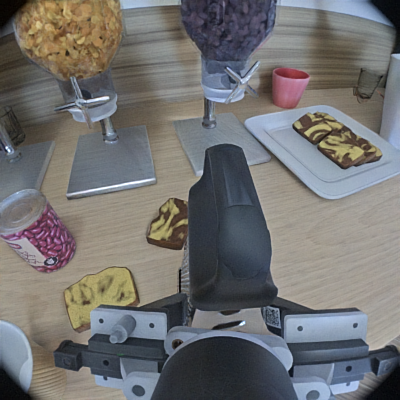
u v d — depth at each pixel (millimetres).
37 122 626
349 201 407
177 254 336
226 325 268
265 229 101
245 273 102
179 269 316
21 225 251
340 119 592
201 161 464
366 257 325
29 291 293
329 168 463
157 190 432
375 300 279
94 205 406
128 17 511
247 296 120
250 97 731
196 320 155
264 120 577
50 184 448
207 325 163
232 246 98
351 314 105
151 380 86
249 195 109
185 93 692
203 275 133
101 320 117
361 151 441
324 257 329
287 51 670
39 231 263
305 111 615
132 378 87
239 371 63
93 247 345
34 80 547
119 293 279
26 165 466
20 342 208
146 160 468
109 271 300
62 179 458
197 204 173
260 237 99
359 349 95
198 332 95
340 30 651
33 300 284
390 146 498
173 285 304
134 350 106
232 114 607
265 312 152
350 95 770
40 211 267
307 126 537
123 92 641
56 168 484
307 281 304
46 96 585
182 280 255
